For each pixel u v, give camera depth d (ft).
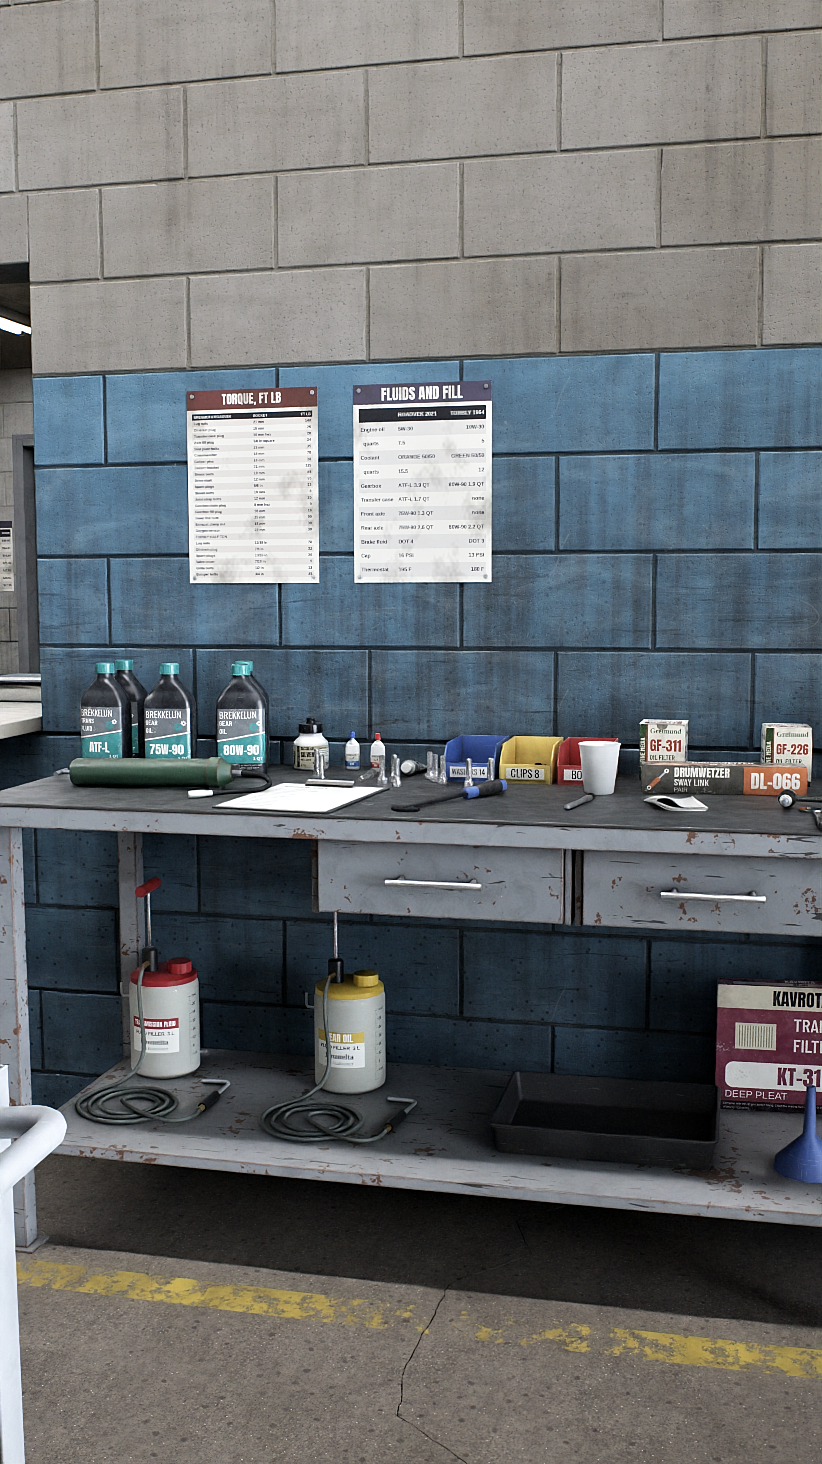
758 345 9.235
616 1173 8.283
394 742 10.082
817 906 7.574
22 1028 8.768
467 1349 7.709
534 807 8.239
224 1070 10.069
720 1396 7.239
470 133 9.496
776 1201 7.888
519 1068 10.112
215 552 10.215
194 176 9.966
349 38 9.611
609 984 9.899
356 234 9.745
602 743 8.887
